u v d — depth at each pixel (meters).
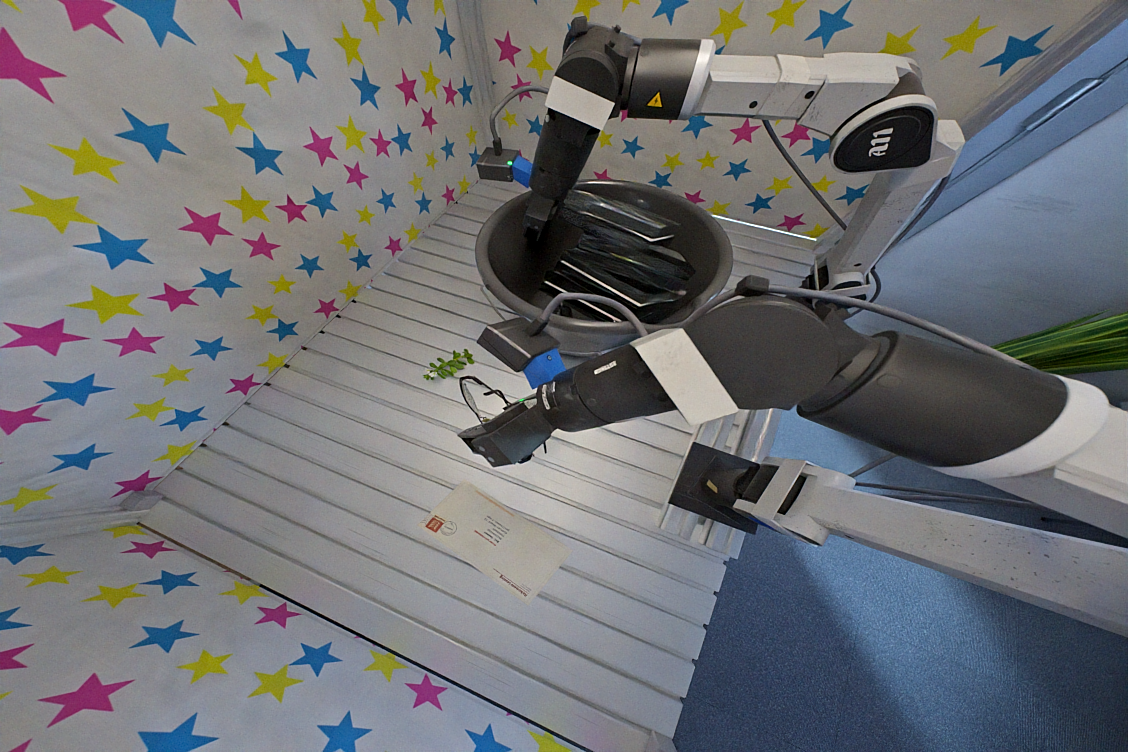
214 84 0.355
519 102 0.691
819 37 0.457
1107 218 0.824
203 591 0.416
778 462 0.361
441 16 0.536
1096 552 0.178
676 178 0.728
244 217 0.440
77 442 0.408
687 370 0.136
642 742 0.393
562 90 0.266
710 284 0.402
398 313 0.662
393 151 0.585
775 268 0.711
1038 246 0.936
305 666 0.365
